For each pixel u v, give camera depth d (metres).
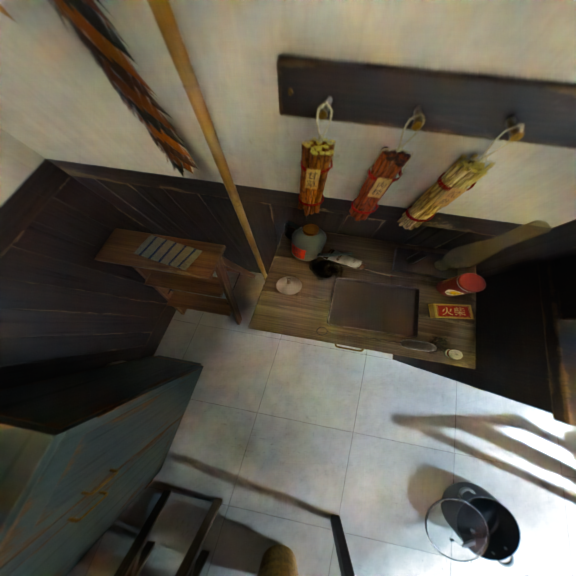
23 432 0.442
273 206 0.593
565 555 0.979
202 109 0.297
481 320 0.750
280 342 1.307
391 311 0.575
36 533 0.464
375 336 0.555
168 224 0.867
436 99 0.262
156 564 0.972
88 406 0.573
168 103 0.342
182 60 0.244
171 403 0.925
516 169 0.349
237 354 1.284
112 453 0.634
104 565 0.971
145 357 1.154
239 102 0.320
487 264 0.712
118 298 0.909
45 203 0.581
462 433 1.143
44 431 0.448
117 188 0.646
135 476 0.807
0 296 0.549
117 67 0.257
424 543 0.994
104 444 0.589
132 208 0.772
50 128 0.444
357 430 1.149
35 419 0.481
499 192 0.403
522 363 0.583
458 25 0.207
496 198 0.419
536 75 0.233
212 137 0.339
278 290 0.596
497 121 0.274
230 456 1.110
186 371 1.034
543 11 0.191
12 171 0.505
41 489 0.445
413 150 0.348
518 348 0.604
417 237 0.622
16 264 0.560
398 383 1.227
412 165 0.377
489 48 0.219
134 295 0.992
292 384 1.227
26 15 0.260
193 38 0.254
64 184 0.610
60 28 0.267
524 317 0.613
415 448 1.120
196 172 0.503
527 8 0.191
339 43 0.235
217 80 0.295
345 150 0.371
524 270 0.653
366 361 1.269
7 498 0.405
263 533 1.007
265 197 0.555
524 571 0.961
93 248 0.744
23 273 0.580
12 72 0.336
